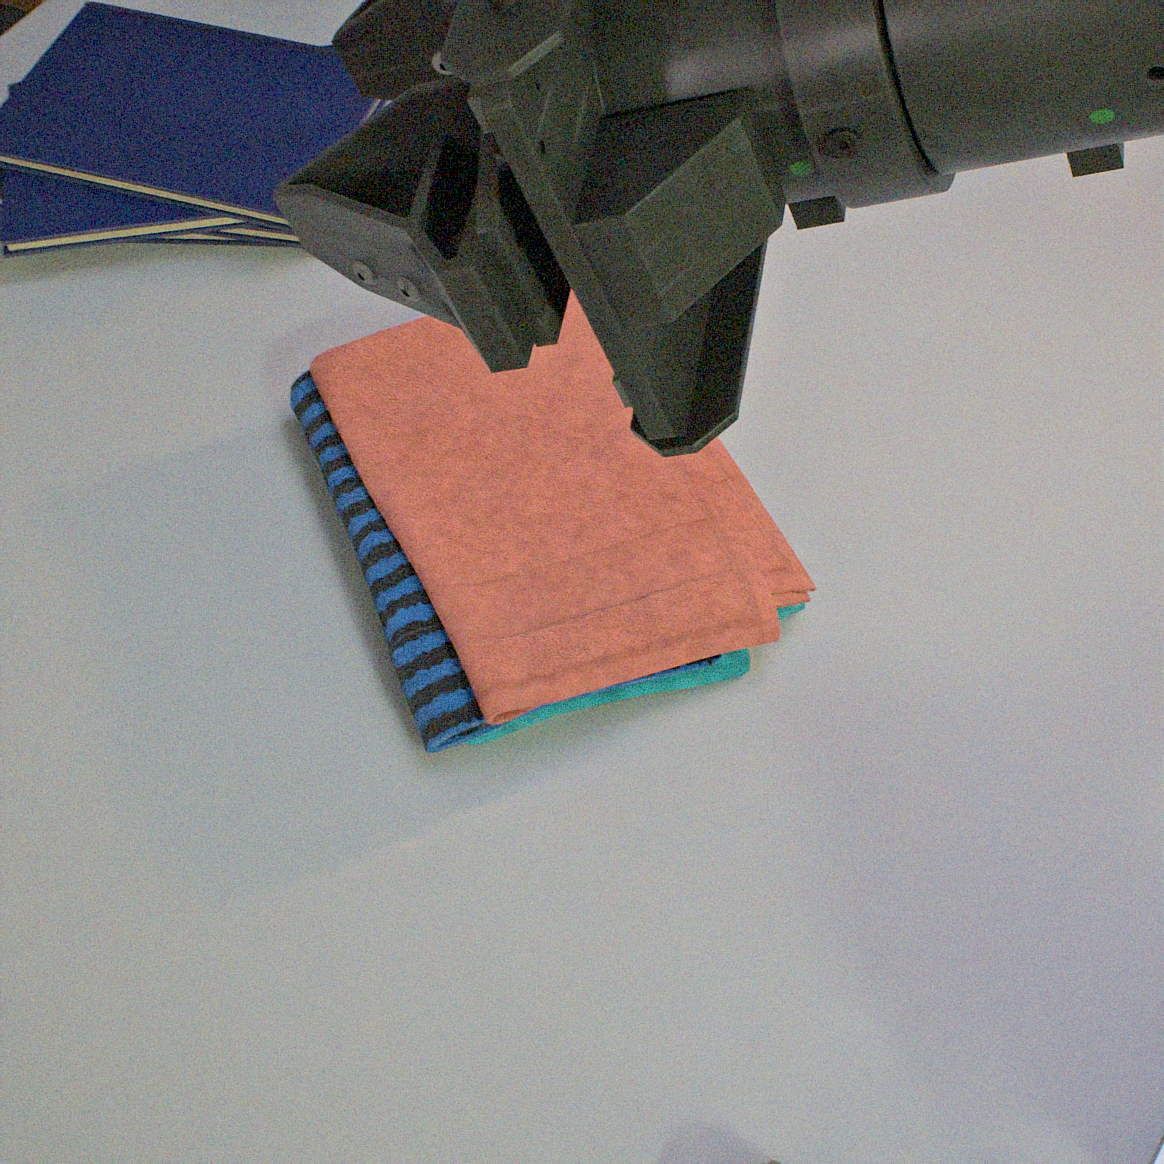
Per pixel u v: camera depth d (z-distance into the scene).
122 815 0.912
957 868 0.876
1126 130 0.360
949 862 0.878
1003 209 1.123
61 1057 0.842
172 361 1.082
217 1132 0.819
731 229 0.367
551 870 0.884
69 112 1.143
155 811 0.912
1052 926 0.857
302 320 1.097
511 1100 0.821
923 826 0.889
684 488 0.960
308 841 0.899
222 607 0.981
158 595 0.987
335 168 0.397
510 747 0.924
